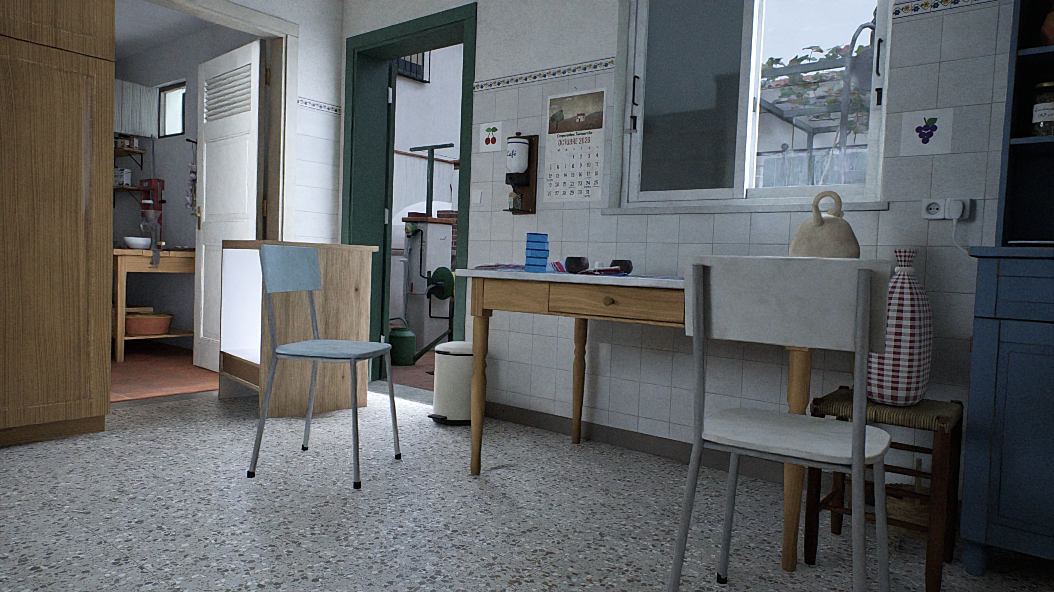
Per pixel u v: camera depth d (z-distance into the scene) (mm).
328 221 4279
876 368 1830
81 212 2815
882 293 1224
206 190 4640
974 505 1842
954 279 2259
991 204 2196
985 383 1824
